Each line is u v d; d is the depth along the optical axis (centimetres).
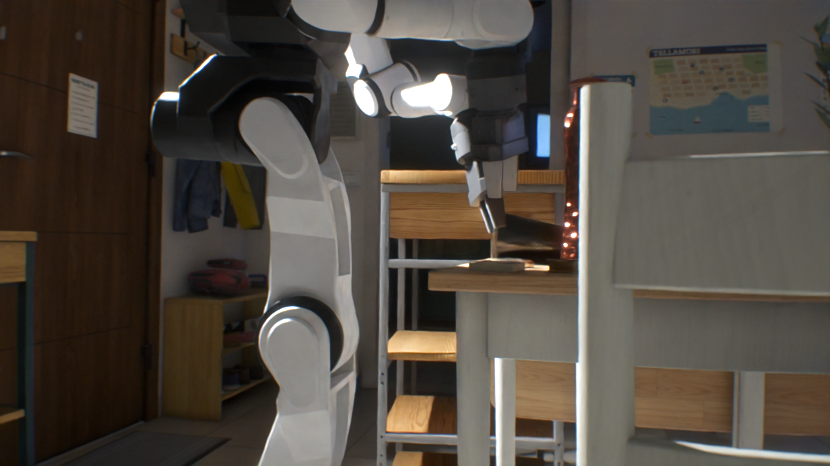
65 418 234.1
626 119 35.3
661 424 143.5
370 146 350.6
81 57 241.1
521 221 114.6
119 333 263.8
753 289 32.4
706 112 314.2
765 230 32.3
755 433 130.2
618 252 35.4
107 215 256.3
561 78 337.8
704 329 80.0
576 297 83.4
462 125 116.2
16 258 171.9
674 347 80.7
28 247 176.3
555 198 178.0
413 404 212.8
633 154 321.3
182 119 107.8
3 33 200.5
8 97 208.0
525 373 150.3
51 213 227.7
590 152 35.7
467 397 85.5
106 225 255.8
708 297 75.2
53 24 226.6
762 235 32.3
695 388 142.1
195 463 229.5
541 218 179.9
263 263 364.2
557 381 148.7
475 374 85.3
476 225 181.6
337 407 113.4
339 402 113.3
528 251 113.1
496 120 96.2
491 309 85.8
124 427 268.6
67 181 235.1
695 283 33.6
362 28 84.7
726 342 79.4
